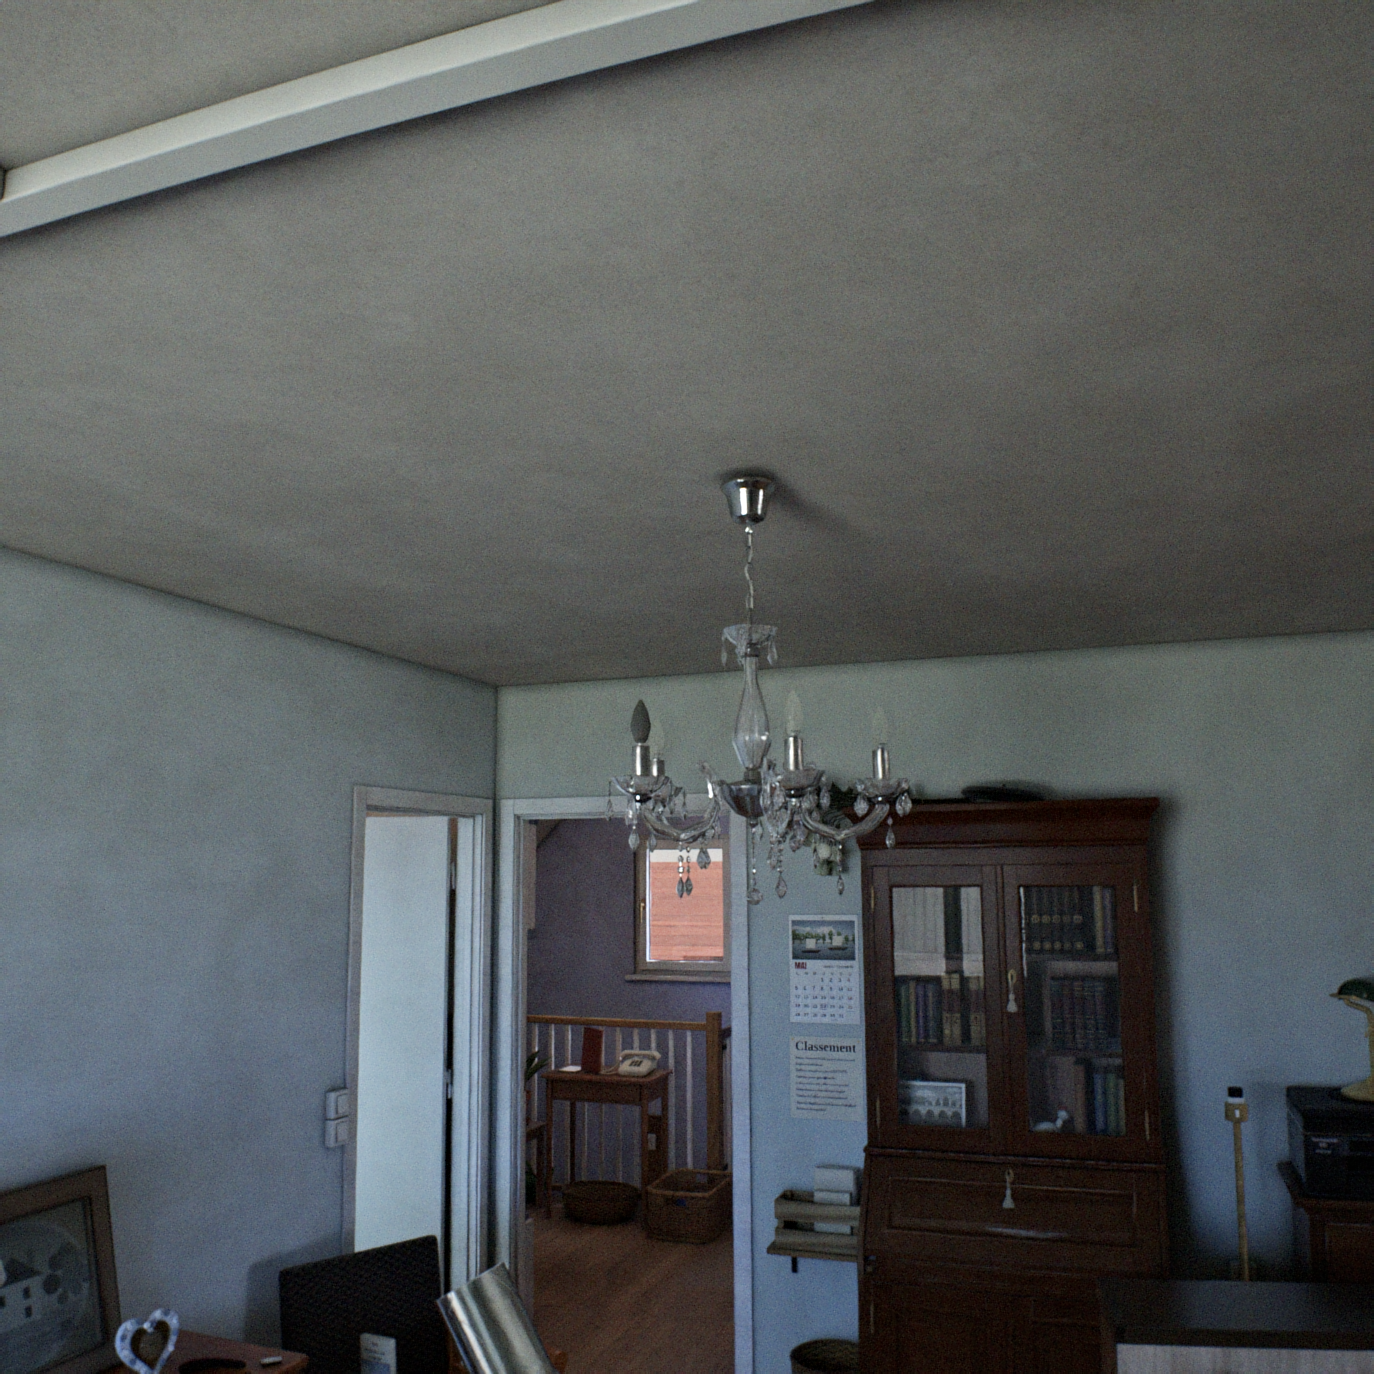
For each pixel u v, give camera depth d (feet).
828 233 4.221
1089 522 7.857
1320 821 11.465
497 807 14.659
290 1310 9.780
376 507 7.429
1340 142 3.631
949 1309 10.528
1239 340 5.079
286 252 4.304
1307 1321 7.850
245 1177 10.074
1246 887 11.611
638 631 11.451
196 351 5.127
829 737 13.331
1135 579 9.455
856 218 4.121
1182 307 4.777
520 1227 13.869
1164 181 3.873
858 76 3.354
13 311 4.702
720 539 8.236
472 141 3.652
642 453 6.501
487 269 4.461
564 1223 19.701
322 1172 11.053
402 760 12.809
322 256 4.340
